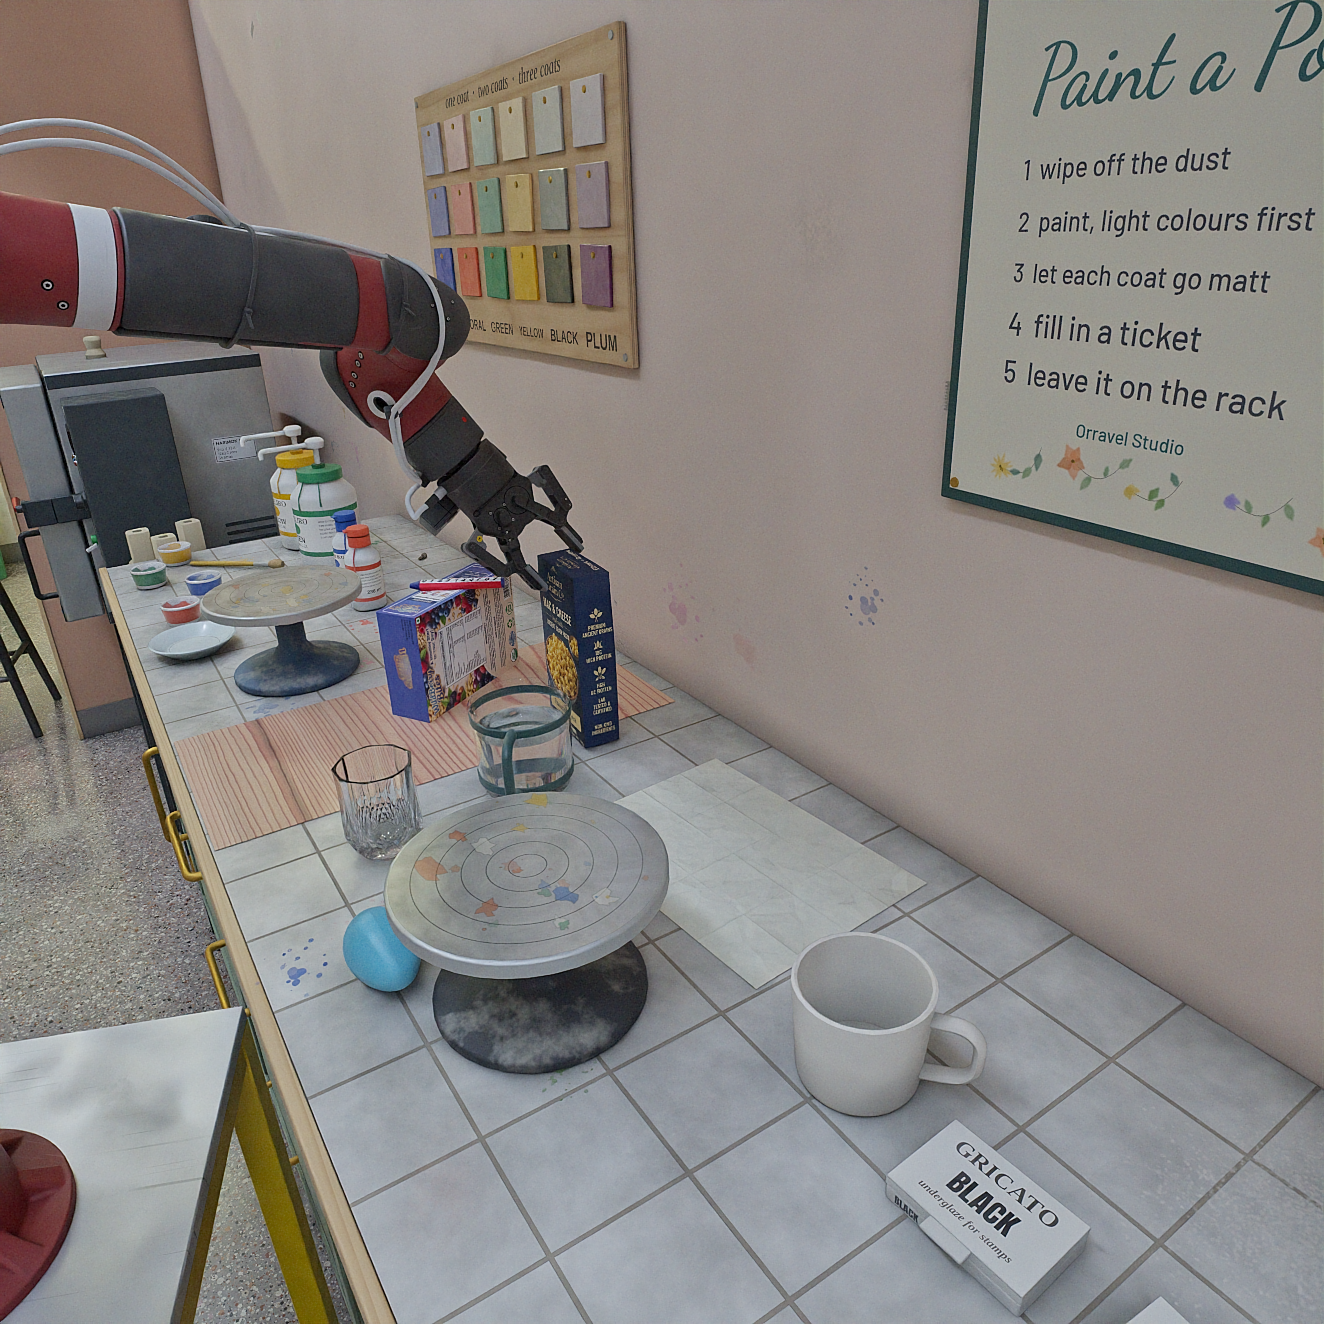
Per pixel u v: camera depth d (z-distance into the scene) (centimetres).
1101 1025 70.7
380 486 217.3
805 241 86.3
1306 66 49.9
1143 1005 72.3
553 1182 60.5
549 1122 64.7
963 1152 59.1
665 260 104.9
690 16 91.3
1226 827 66.2
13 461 275.6
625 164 105.2
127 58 258.7
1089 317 64.4
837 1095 63.5
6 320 67.1
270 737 116.6
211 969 127.6
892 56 73.2
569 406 131.9
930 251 75.1
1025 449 71.4
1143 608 67.5
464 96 132.6
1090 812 75.7
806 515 95.8
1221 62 53.4
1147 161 58.4
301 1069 69.4
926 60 70.8
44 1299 66.0
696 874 89.2
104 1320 64.6
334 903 87.1
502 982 73.1
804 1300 53.1
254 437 179.3
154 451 209.5
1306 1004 64.2
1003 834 84.2
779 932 81.5
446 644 119.2
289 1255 102.9
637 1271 55.0
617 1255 55.9
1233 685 63.3
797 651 102.6
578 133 109.9
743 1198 59.0
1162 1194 57.9
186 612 150.8
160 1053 87.0
